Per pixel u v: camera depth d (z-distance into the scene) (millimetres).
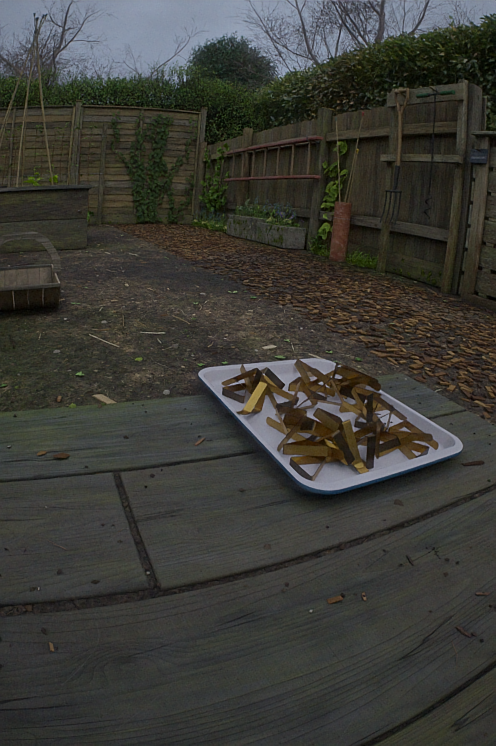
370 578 444
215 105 6848
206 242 3963
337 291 2101
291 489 604
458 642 346
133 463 634
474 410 900
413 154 2452
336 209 3246
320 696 302
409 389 984
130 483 587
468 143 2134
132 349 1102
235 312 1521
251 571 459
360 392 805
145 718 270
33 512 500
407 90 2339
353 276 2642
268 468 651
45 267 1625
